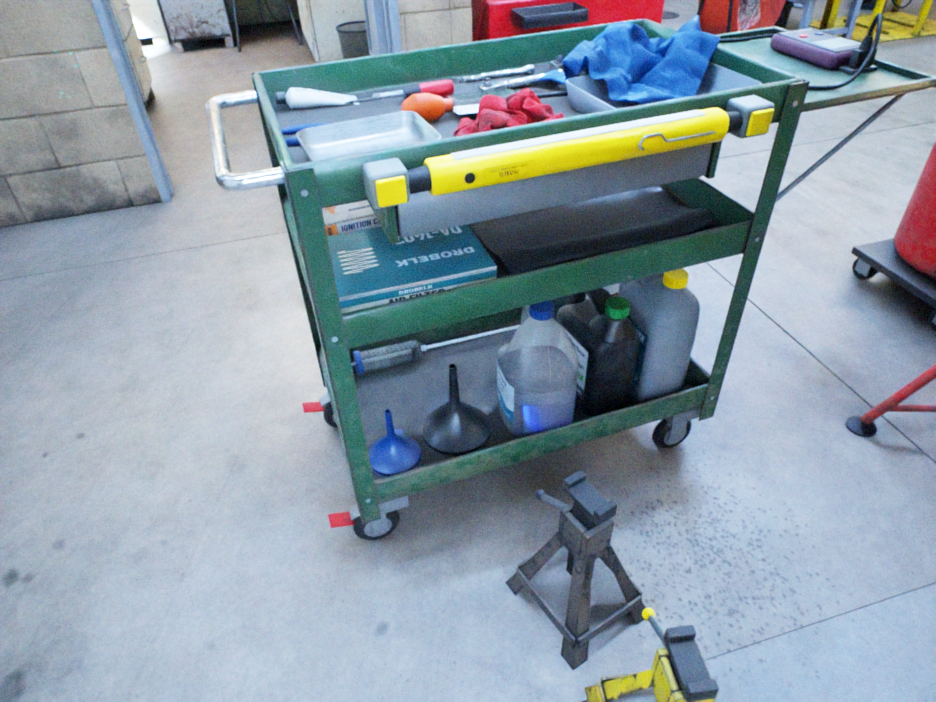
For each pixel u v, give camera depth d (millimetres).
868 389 1691
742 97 971
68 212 2653
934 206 1770
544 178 966
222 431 1670
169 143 3263
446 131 1048
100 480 1559
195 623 1265
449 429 1343
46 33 2275
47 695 1170
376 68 1212
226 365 1877
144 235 2515
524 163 862
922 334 1856
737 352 1828
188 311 2099
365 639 1226
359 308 1032
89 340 1999
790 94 1003
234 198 2738
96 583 1342
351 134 1001
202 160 3074
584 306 1389
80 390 1818
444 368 1562
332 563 1356
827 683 1130
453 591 1295
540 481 1501
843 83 1119
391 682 1162
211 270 2291
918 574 1282
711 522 1392
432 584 1309
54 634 1260
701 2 3535
